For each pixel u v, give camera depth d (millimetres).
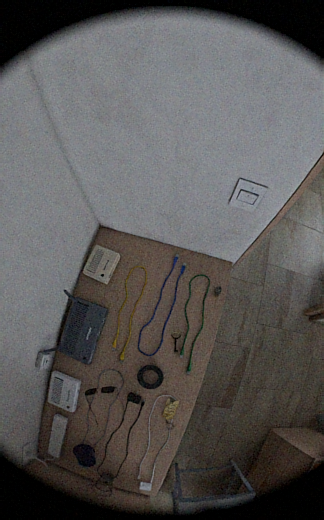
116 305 918
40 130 427
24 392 604
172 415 773
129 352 860
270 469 922
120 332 884
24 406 598
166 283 950
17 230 482
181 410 786
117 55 265
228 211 649
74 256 854
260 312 1645
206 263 979
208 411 1407
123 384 817
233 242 816
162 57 261
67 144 534
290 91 249
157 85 324
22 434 559
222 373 1502
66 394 747
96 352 855
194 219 751
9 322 512
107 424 754
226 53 226
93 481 638
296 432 1136
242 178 500
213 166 497
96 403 784
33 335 652
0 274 450
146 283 949
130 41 233
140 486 610
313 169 382
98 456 692
